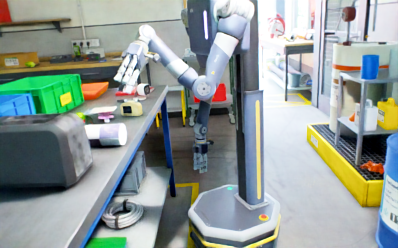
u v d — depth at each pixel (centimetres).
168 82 431.6
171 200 237.3
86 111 162.3
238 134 170.1
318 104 439.2
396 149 153.4
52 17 406.5
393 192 159.4
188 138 362.2
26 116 90.9
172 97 438.0
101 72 356.3
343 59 264.2
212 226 161.8
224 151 319.1
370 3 293.4
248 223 162.2
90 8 402.8
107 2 400.4
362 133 222.2
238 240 154.9
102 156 104.0
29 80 177.1
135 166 197.8
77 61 391.1
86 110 165.4
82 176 90.8
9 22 385.8
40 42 416.2
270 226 160.7
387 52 250.1
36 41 415.8
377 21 315.4
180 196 241.9
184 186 256.2
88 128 110.8
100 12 404.2
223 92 391.8
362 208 211.3
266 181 254.9
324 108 411.7
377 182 206.1
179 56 420.6
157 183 211.8
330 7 400.5
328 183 245.2
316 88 435.6
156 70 426.6
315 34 425.6
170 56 124.7
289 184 247.8
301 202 222.9
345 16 260.8
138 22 407.5
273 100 500.6
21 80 170.4
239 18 120.1
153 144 351.6
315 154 297.5
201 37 142.0
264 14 786.7
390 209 163.2
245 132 163.1
